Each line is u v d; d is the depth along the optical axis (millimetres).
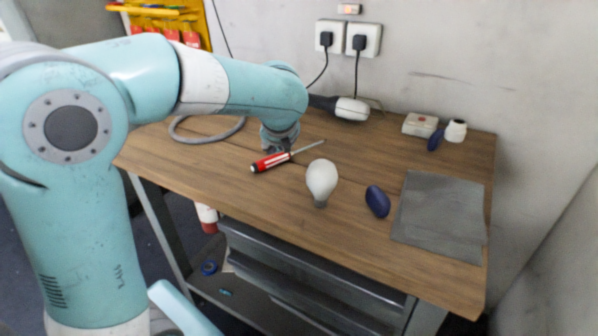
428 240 521
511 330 930
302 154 748
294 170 695
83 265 237
